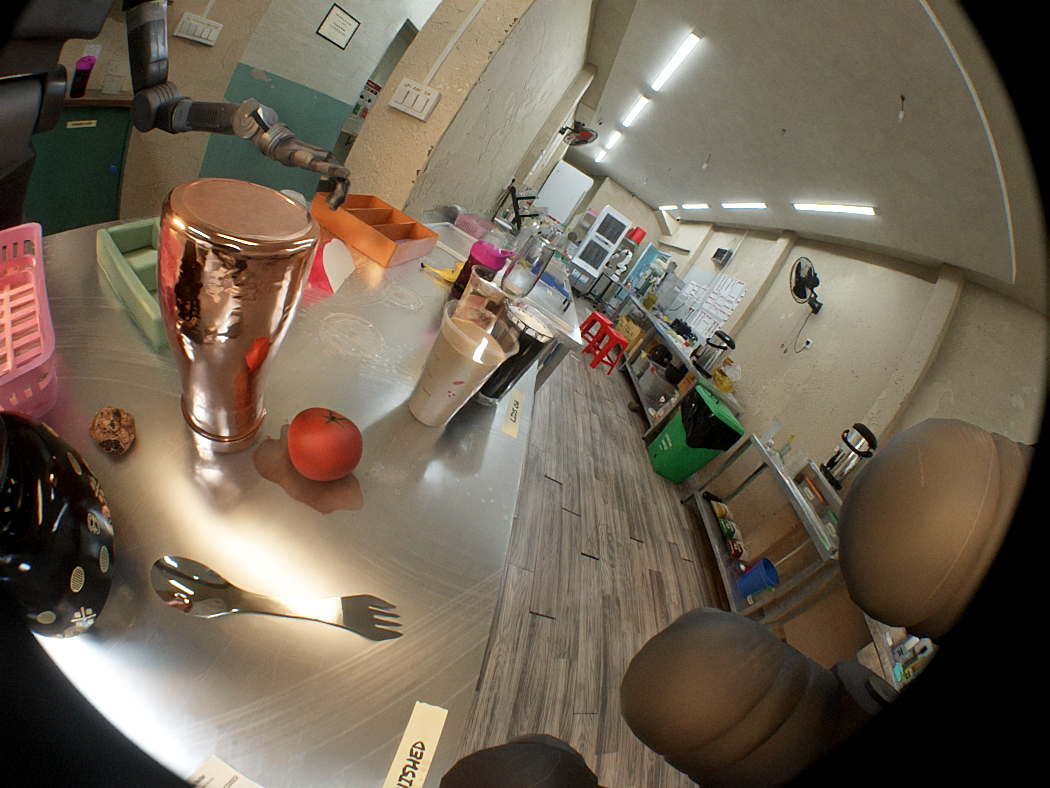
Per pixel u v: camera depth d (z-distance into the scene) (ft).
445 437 1.138
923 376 2.231
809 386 5.899
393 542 0.679
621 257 24.955
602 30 6.359
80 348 0.380
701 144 8.578
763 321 9.154
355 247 2.083
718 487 7.191
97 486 0.198
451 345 0.986
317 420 0.685
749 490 6.047
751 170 7.458
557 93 8.333
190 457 0.502
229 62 3.037
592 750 0.952
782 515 4.337
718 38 3.701
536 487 4.881
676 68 5.703
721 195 11.109
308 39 4.146
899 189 2.343
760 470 5.722
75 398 0.299
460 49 2.811
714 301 13.028
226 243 0.347
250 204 0.463
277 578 0.426
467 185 6.733
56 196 1.006
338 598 0.453
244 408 0.584
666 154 11.606
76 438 0.250
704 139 8.118
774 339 8.204
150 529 0.292
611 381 11.275
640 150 13.317
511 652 2.172
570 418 7.460
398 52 8.080
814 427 5.092
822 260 7.035
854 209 4.191
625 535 4.687
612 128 12.946
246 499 0.534
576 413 7.830
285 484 0.637
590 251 20.831
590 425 7.664
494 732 1.164
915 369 2.434
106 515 0.182
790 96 3.540
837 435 4.248
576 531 4.348
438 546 0.735
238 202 0.442
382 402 1.111
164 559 0.261
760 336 8.984
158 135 2.644
